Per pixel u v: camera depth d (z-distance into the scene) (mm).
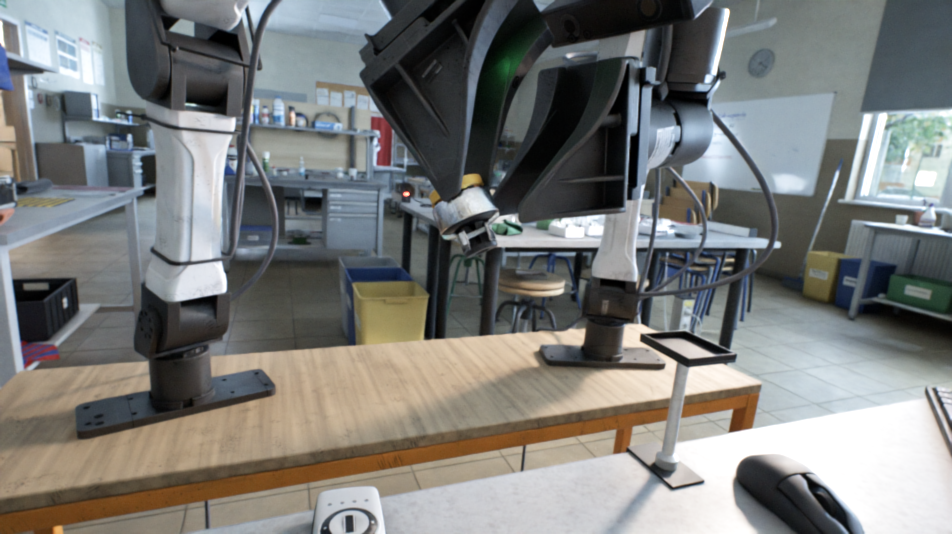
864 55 4515
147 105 475
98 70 7607
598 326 792
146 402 574
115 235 5066
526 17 309
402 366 745
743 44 5683
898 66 4256
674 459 496
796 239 5133
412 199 3240
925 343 3468
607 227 741
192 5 432
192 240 509
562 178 327
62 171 5737
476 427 594
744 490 477
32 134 5514
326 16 7674
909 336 3606
